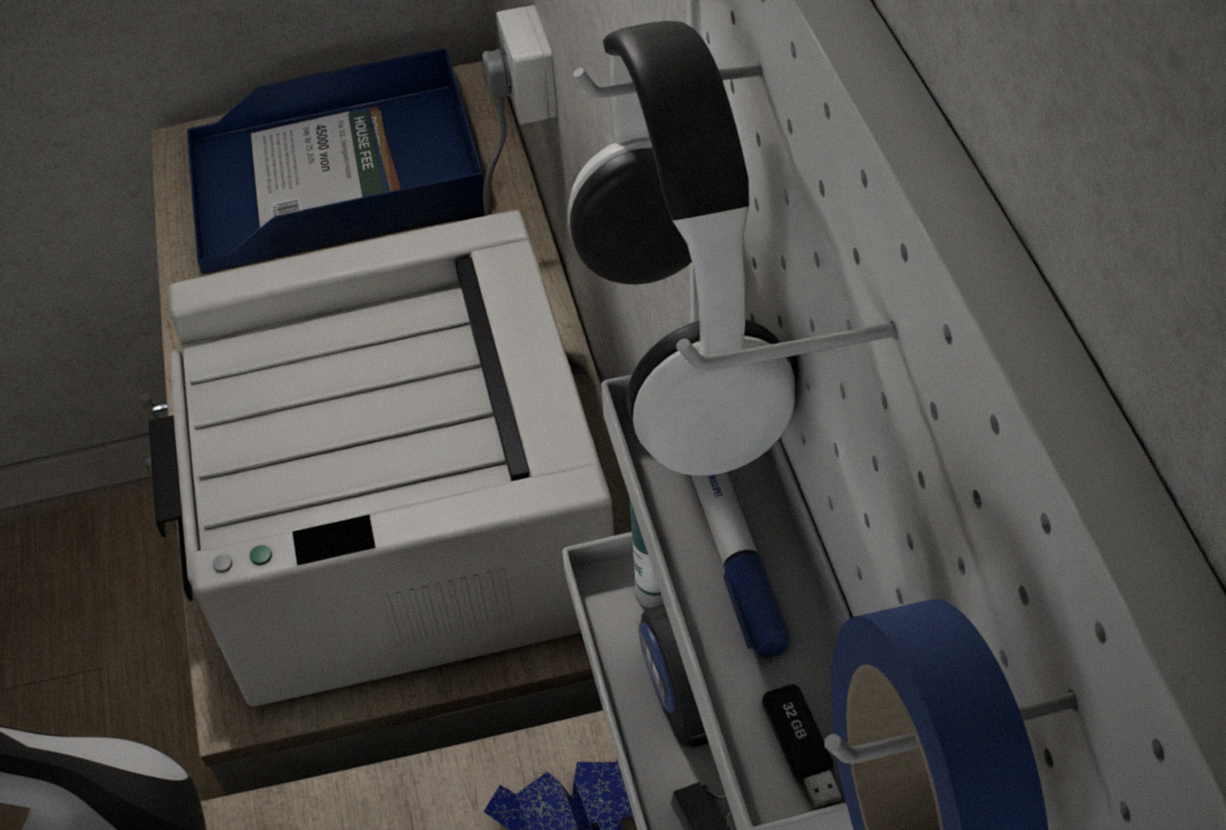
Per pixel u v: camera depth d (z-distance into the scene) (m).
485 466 1.330
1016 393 0.428
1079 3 0.393
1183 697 0.364
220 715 1.362
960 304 0.454
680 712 0.842
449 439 1.353
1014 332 0.443
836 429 0.636
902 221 0.497
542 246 1.728
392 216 1.733
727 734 0.665
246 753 1.350
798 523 0.727
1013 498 0.453
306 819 1.262
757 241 0.700
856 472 0.620
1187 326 0.377
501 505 1.253
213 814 1.266
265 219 1.766
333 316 1.455
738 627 0.700
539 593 1.327
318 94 1.873
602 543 0.938
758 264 0.708
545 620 1.362
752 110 0.655
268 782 1.399
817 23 0.541
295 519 1.304
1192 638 0.374
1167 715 0.368
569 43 1.315
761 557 0.724
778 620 0.682
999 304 0.450
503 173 1.810
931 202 0.479
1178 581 0.385
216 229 1.768
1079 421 0.420
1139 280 0.397
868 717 0.490
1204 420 0.378
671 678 0.833
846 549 0.662
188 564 1.280
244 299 1.421
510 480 1.321
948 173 0.487
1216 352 0.365
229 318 1.432
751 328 0.657
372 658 1.341
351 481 1.328
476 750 1.299
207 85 1.919
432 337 1.432
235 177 1.825
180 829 0.844
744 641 0.695
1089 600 0.411
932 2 0.495
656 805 0.847
